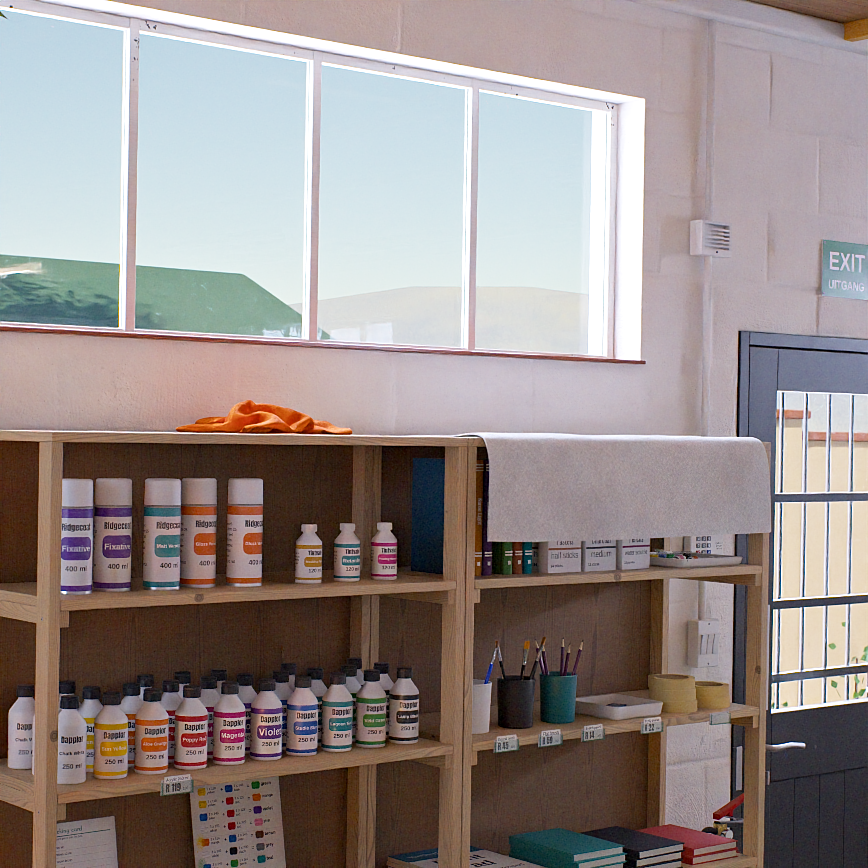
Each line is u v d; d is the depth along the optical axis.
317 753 3.437
